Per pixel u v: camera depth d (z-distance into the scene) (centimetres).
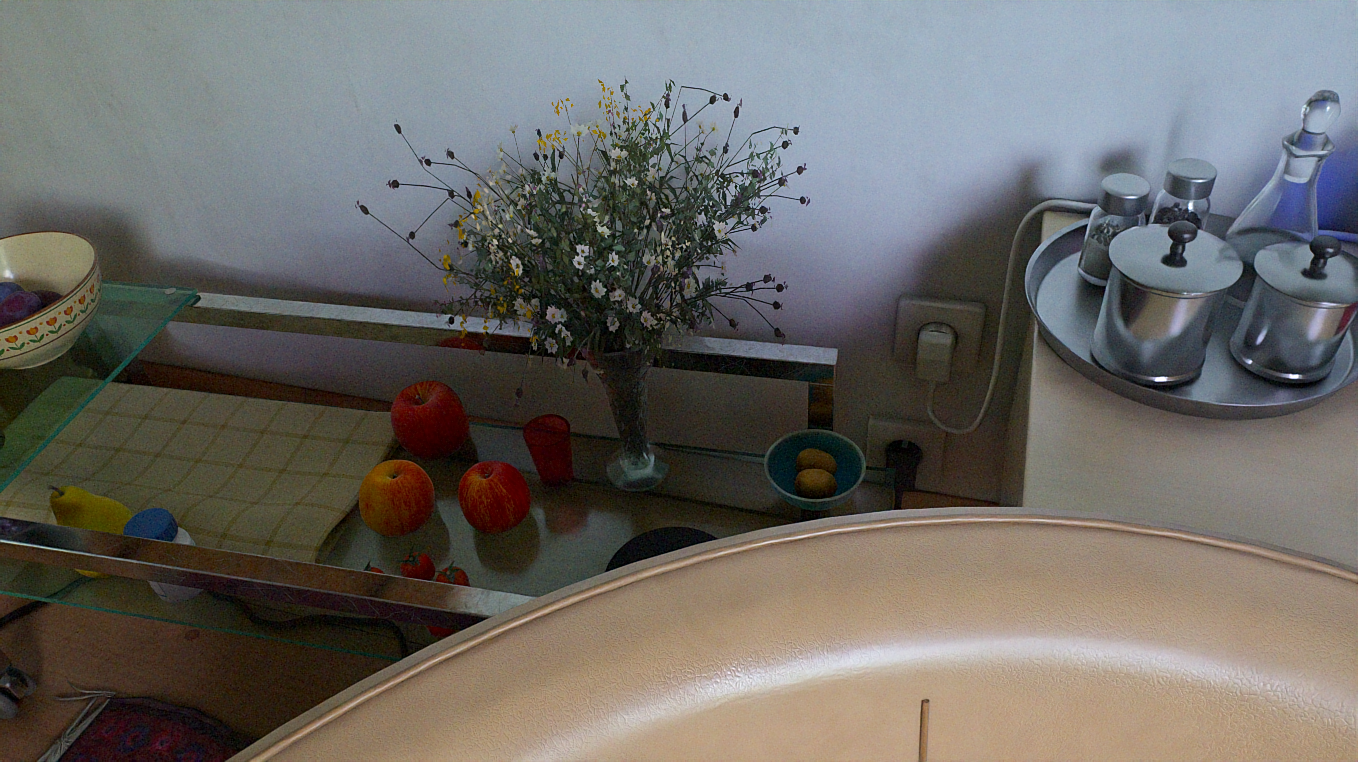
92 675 110.8
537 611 30.2
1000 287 92.9
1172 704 29.3
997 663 29.5
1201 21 73.1
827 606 29.9
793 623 29.7
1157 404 64.7
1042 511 32.6
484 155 100.4
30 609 118.1
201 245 122.1
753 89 87.1
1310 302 61.3
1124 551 30.6
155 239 123.9
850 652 29.5
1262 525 57.7
